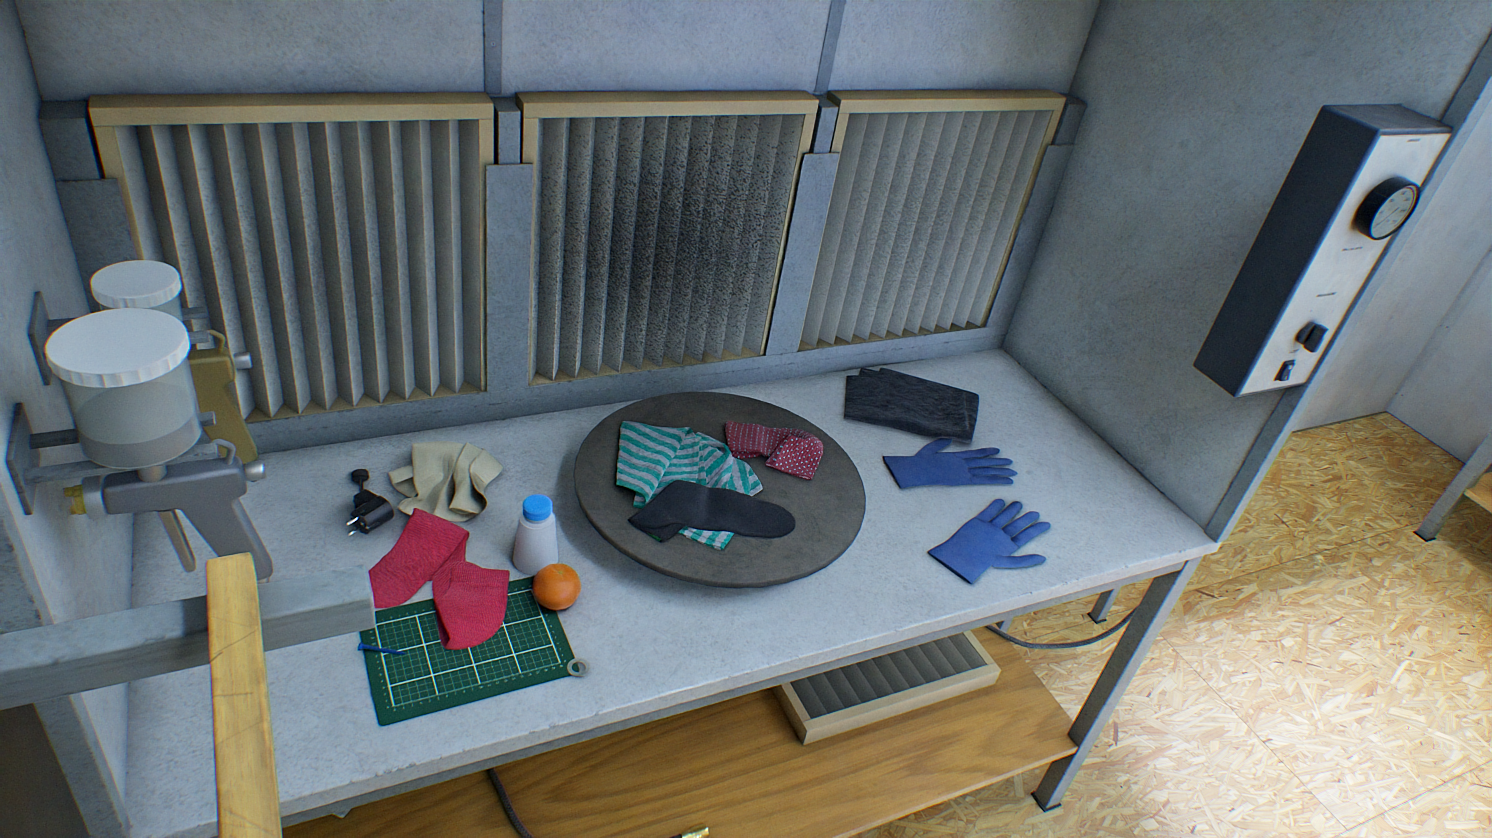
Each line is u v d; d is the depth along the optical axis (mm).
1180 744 2301
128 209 1212
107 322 820
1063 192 1846
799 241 1670
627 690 1235
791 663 1318
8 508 755
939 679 2020
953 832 2032
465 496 1423
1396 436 3579
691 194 1564
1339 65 1353
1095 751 2249
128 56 1160
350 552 1351
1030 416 1871
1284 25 1415
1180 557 1624
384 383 1533
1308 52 1389
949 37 1622
